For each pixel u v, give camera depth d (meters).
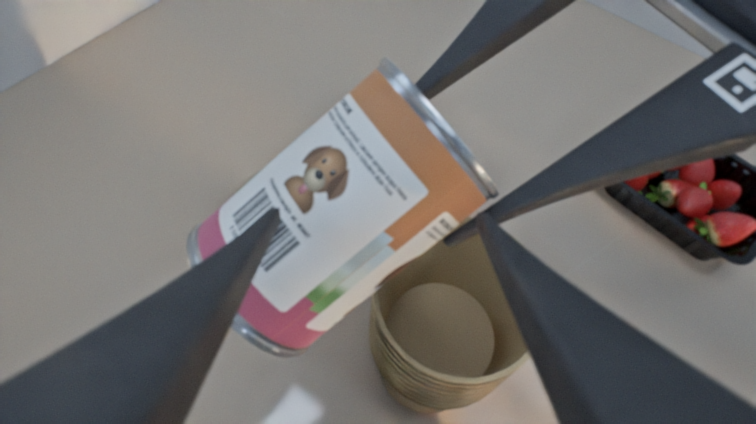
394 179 0.176
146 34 0.744
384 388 0.493
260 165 0.627
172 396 0.084
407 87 0.175
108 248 0.560
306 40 0.751
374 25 0.775
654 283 0.564
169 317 0.101
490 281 0.408
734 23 0.196
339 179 0.178
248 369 0.497
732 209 0.621
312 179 0.182
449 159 0.175
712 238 0.541
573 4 0.822
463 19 0.791
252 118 0.667
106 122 0.653
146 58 0.717
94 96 0.676
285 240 0.182
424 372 0.310
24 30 0.651
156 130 0.650
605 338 0.097
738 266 0.580
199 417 0.472
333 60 0.731
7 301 0.523
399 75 0.179
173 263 0.553
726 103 0.185
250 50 0.735
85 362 0.086
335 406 0.482
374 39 0.758
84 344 0.091
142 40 0.737
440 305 0.436
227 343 0.510
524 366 0.510
